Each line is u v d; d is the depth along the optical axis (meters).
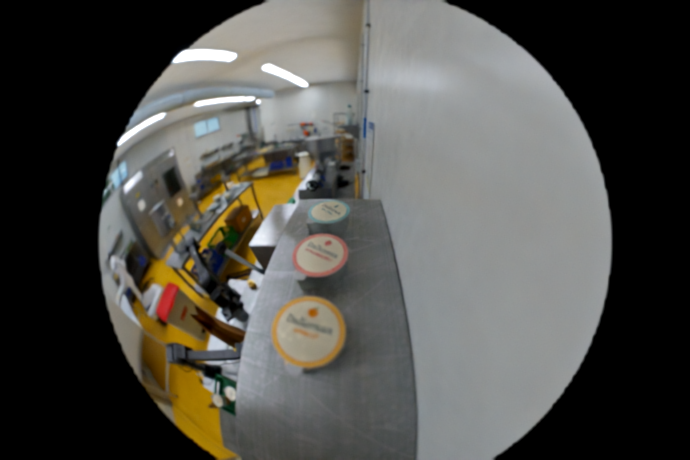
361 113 1.049
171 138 1.685
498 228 0.053
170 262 0.880
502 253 0.050
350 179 1.892
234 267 1.874
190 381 0.559
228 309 0.494
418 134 0.132
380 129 0.338
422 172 0.136
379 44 0.193
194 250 0.561
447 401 0.058
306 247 0.210
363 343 0.150
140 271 0.907
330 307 0.151
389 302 0.186
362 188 0.920
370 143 0.536
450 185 0.092
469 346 0.062
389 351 0.143
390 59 0.156
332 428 0.077
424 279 0.136
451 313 0.087
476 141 0.058
